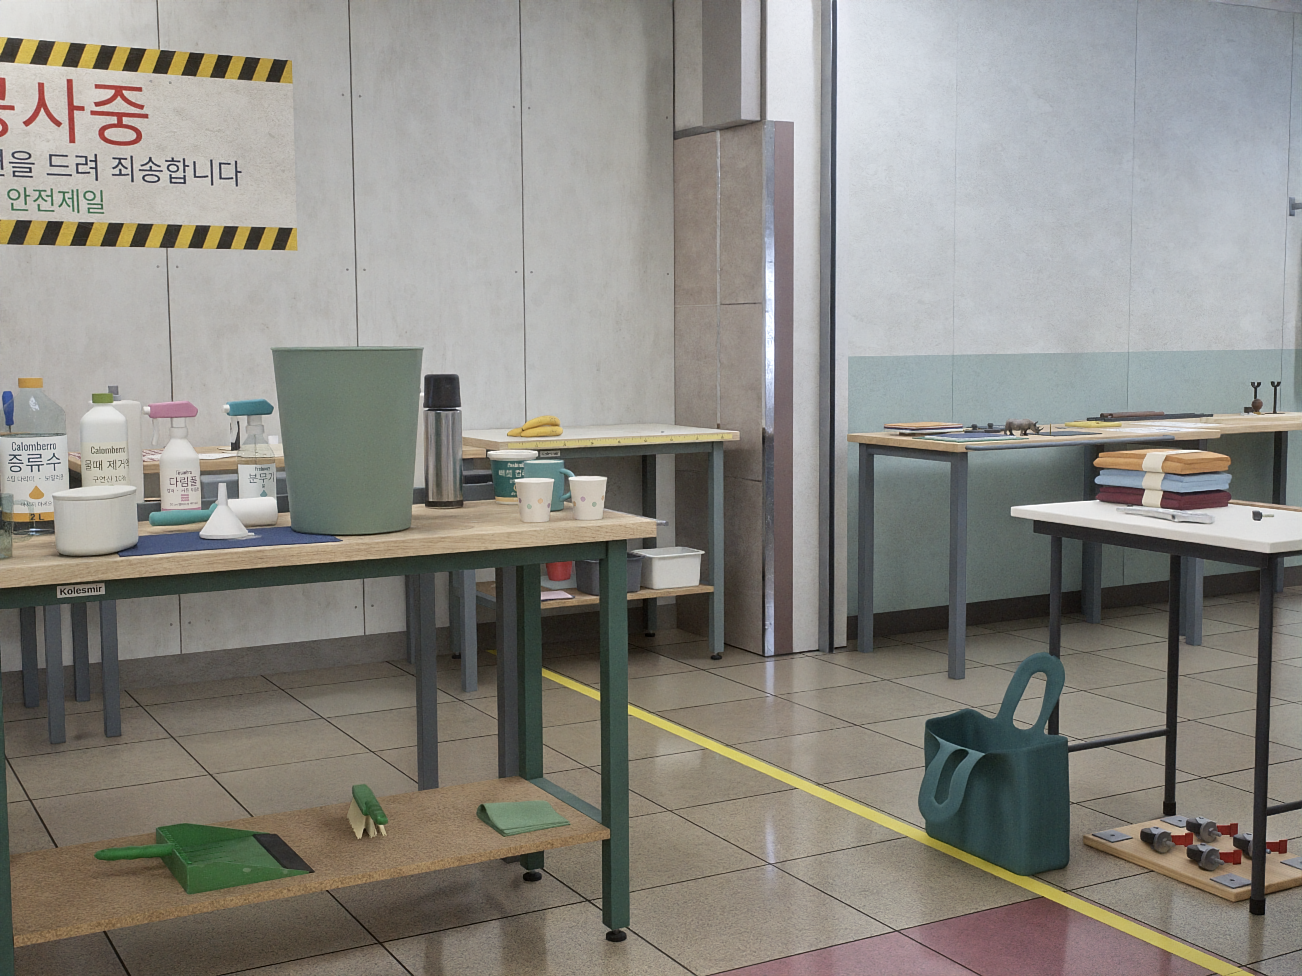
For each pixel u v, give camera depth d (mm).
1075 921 3080
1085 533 3386
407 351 2719
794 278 5504
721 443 5473
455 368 5591
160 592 2528
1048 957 2904
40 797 3949
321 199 5309
